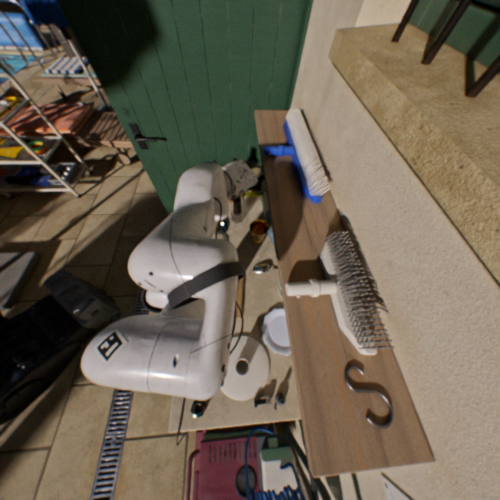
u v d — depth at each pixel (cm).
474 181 19.8
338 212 53.5
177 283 22.6
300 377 33.5
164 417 122.4
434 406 29.1
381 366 34.9
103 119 237.9
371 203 40.9
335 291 38.9
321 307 39.8
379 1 41.2
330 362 34.8
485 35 30.5
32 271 166.6
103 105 297.9
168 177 132.7
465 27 33.1
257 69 84.5
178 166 125.5
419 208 30.4
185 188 35.0
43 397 124.6
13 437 114.7
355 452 29.0
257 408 59.4
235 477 86.1
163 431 119.1
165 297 38.6
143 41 74.7
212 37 75.0
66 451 112.8
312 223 51.0
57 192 213.6
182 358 20.1
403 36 39.4
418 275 30.9
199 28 72.7
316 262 45.1
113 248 181.6
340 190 52.7
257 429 89.5
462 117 24.0
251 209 100.3
